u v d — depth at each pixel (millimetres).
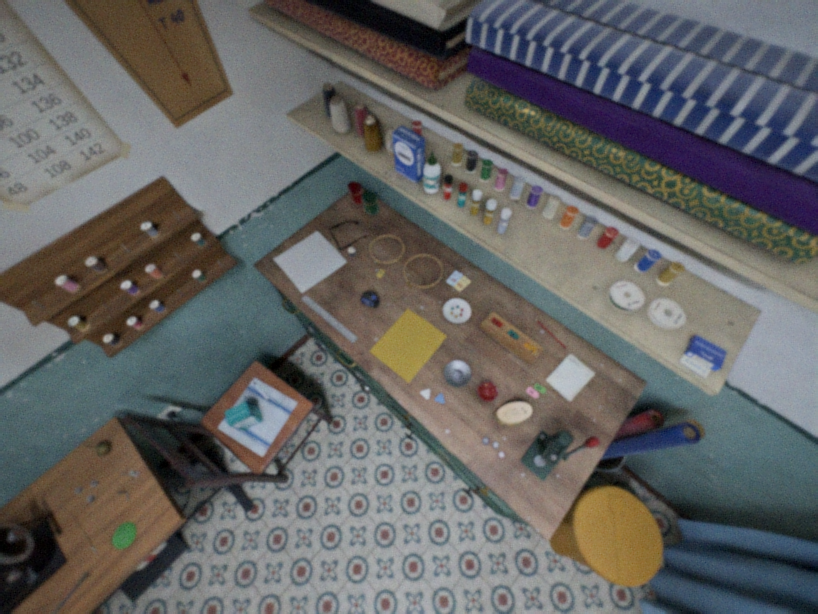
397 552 1775
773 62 471
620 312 815
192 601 1716
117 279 1144
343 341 1373
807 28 496
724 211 516
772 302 779
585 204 939
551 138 622
